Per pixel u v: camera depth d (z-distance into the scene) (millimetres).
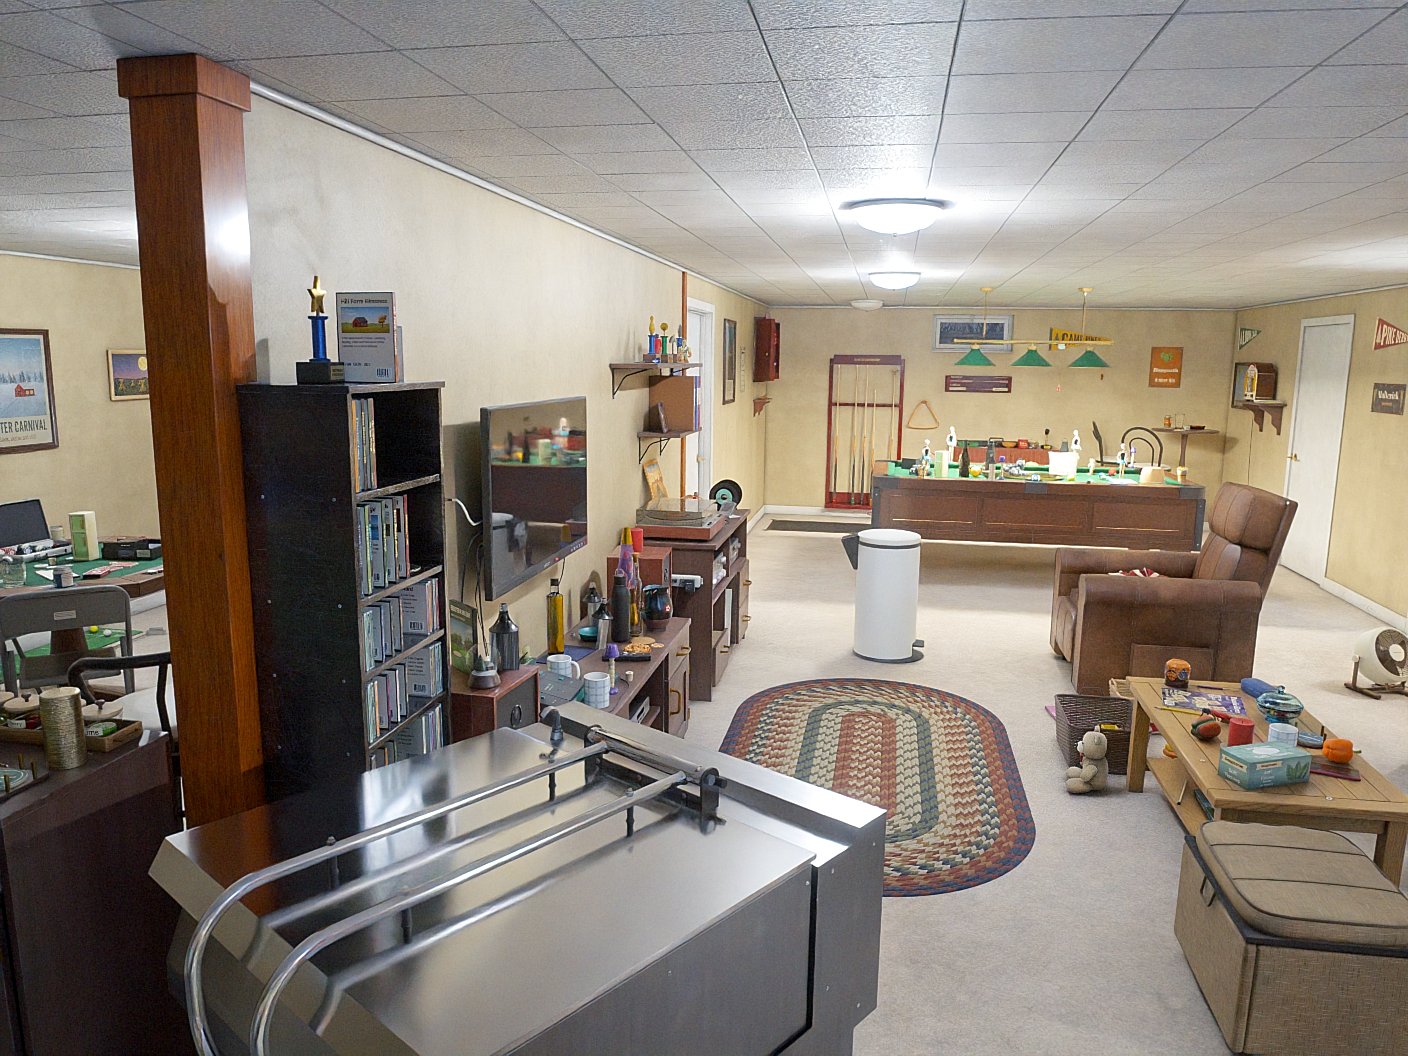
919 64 1841
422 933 1308
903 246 4821
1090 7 1523
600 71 1914
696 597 4734
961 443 9877
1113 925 2914
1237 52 1722
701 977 1352
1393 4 1468
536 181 3135
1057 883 3152
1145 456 9876
